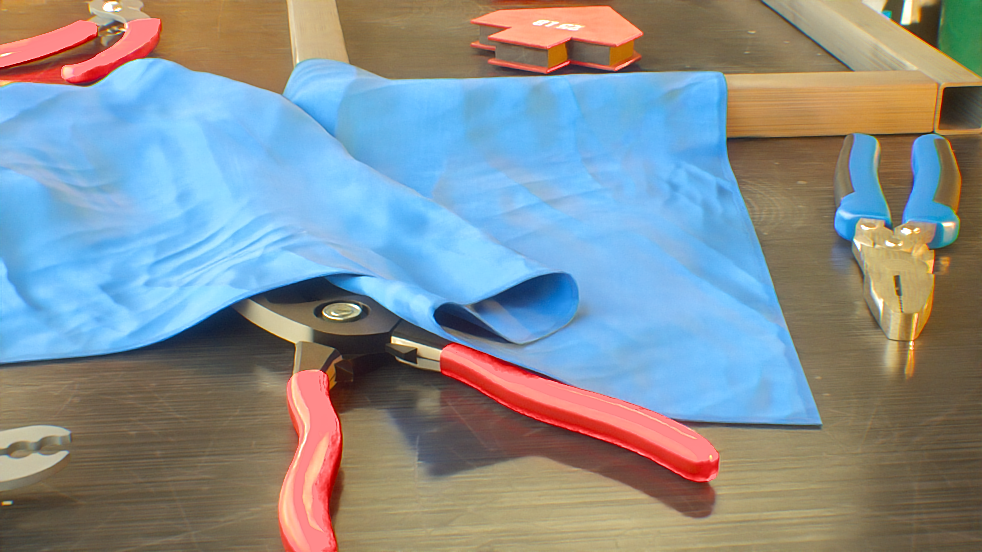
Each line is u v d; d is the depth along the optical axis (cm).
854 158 68.6
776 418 49.1
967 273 60.5
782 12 98.1
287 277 54.2
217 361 52.5
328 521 41.4
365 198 64.4
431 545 42.4
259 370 52.0
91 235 61.4
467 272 58.0
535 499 44.7
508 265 56.9
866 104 75.6
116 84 76.4
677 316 56.2
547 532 43.1
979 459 47.2
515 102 72.9
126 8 92.3
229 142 67.6
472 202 66.6
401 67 86.5
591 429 47.5
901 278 57.1
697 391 50.8
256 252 57.9
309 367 49.5
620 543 42.6
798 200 67.8
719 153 72.7
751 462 46.8
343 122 71.4
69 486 45.0
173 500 44.3
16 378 51.2
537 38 85.8
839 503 44.7
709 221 65.0
